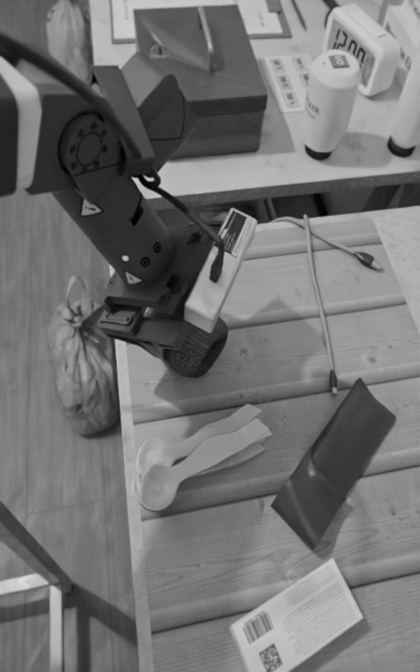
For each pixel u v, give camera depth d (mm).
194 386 558
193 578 464
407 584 472
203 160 736
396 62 791
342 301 625
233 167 732
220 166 732
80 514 1224
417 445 539
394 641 448
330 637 427
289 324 604
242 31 749
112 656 1087
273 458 523
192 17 759
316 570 452
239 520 491
